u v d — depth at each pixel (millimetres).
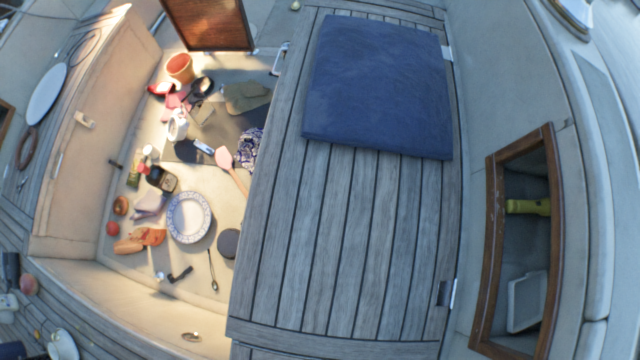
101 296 559
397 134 538
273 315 475
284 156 570
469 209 538
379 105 549
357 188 548
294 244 517
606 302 149
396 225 526
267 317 473
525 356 242
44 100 660
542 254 419
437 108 553
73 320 436
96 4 862
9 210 526
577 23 263
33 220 523
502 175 452
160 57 1189
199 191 979
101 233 922
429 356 437
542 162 400
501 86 456
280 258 509
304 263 506
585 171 230
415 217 529
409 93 558
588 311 165
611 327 135
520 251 425
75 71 699
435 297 478
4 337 352
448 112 559
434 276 492
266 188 550
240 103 1060
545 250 421
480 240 471
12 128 602
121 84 946
